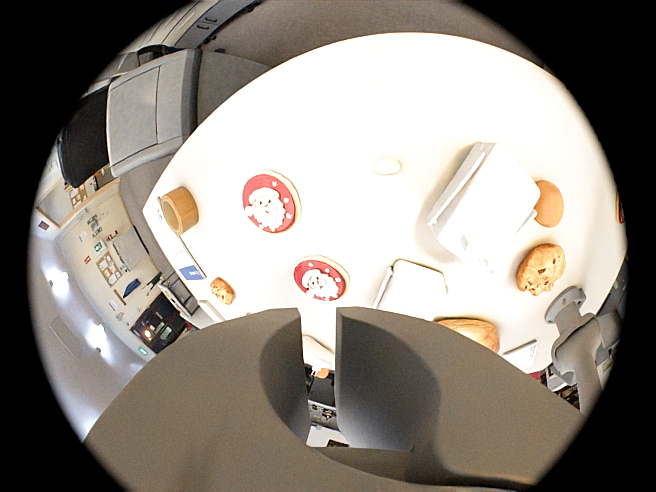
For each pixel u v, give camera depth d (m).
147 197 1.651
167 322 4.053
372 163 0.156
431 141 0.119
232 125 0.161
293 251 0.275
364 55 0.075
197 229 0.335
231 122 0.158
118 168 0.176
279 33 0.280
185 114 0.229
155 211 0.349
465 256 0.134
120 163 0.173
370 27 0.208
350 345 0.056
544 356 0.195
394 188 0.165
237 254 0.335
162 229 0.395
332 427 2.181
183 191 0.255
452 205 0.124
